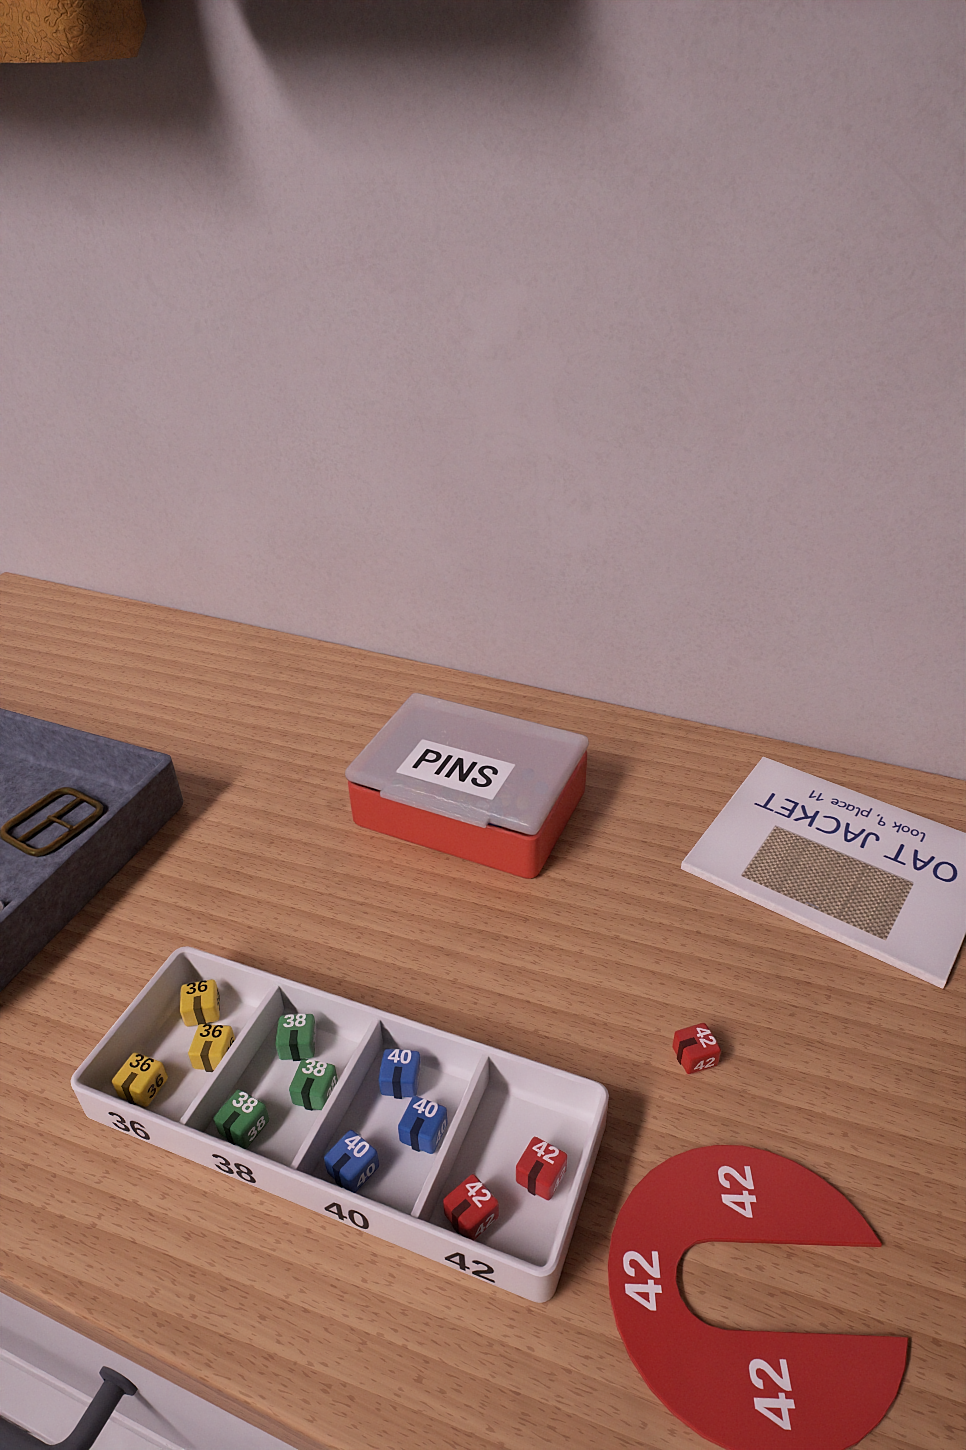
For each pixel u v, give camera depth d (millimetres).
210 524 654
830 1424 293
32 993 432
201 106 492
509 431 529
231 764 561
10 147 548
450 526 579
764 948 445
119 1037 391
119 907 473
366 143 470
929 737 536
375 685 625
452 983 432
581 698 609
